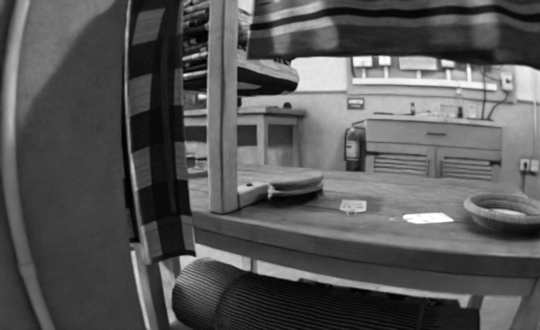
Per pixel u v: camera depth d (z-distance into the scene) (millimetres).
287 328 544
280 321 558
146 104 384
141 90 381
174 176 401
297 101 2689
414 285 369
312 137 2659
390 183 730
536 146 1621
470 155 1636
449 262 304
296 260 463
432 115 1804
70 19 227
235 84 477
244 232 454
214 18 444
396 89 2210
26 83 200
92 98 268
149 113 386
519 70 1621
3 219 188
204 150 3306
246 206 534
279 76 727
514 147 1743
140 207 399
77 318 251
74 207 258
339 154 2550
